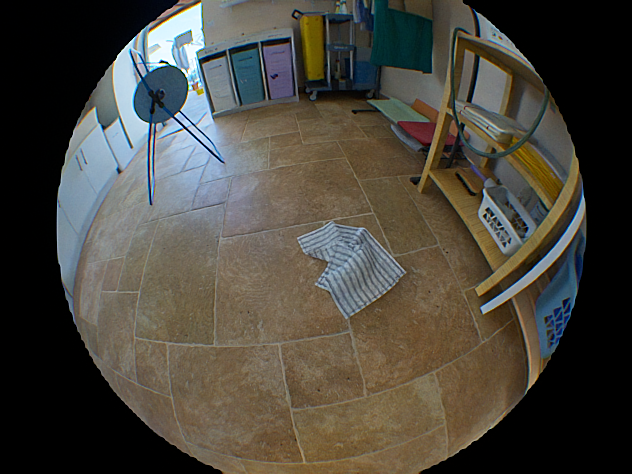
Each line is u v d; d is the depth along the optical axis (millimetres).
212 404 365
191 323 532
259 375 445
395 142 1182
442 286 588
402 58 873
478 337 453
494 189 541
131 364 375
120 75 798
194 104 2507
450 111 529
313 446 300
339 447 295
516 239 404
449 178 728
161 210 885
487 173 767
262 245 727
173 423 266
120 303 535
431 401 356
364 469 219
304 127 1344
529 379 168
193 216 839
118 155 1219
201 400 366
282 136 1268
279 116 1534
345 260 644
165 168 1178
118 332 446
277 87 1648
